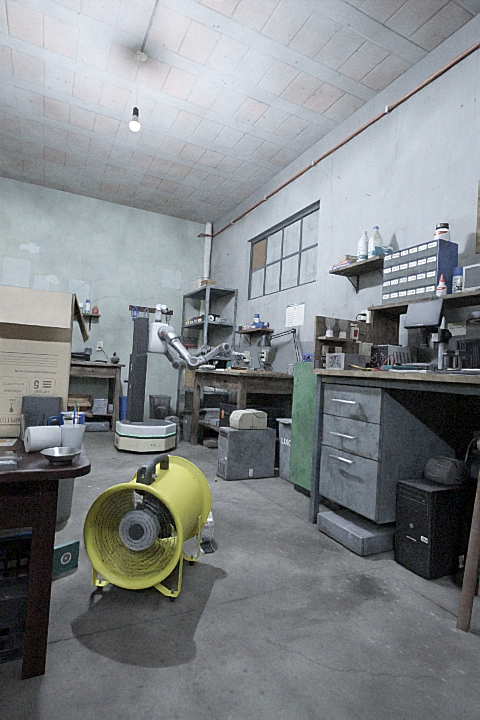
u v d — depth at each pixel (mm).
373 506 1807
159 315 3845
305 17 2303
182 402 5576
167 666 1075
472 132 2200
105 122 3430
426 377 1543
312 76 2757
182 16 2345
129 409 3693
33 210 4740
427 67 2504
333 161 3301
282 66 2683
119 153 3925
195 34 2467
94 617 1262
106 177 4453
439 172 2374
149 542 1367
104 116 3347
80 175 4443
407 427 1882
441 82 2403
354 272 2873
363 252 2713
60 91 3067
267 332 4101
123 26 2439
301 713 952
